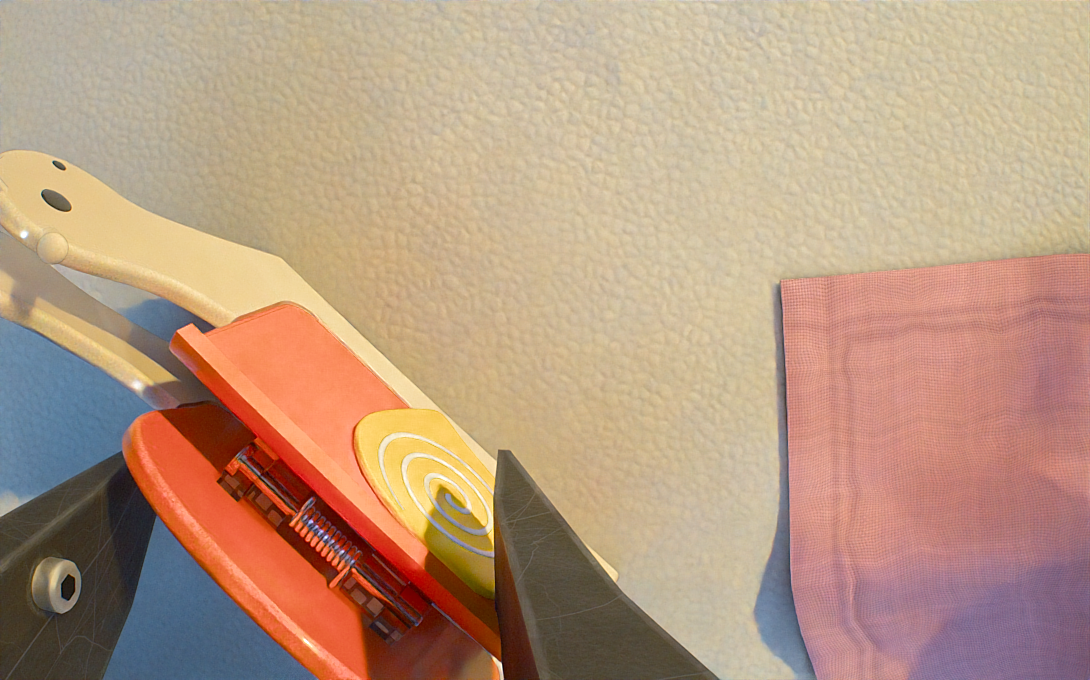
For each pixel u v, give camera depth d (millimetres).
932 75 143
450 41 149
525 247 151
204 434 130
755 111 146
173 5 153
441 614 148
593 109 148
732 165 147
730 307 149
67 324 120
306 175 154
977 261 145
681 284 150
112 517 112
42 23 155
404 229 153
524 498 110
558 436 154
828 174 146
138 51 154
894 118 144
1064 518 129
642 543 154
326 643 103
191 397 139
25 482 164
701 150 147
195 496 108
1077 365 135
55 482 163
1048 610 136
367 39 151
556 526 103
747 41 145
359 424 130
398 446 132
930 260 146
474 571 121
